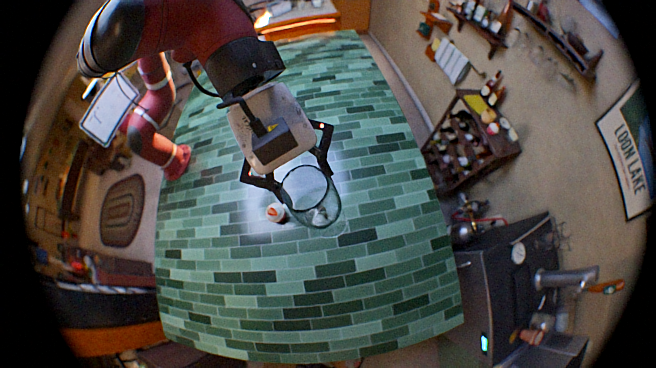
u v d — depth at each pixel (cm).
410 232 57.7
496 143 77.8
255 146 16.0
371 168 67.5
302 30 120.0
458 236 82.1
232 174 68.6
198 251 56.0
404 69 204.0
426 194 62.6
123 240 137.6
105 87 23.4
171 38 10.1
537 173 66.1
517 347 32.4
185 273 52.0
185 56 14.6
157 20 7.0
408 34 165.4
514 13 43.2
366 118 77.0
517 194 83.8
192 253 55.5
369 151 70.3
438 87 149.6
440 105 155.1
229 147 74.1
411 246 55.8
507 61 66.7
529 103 62.1
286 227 59.8
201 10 10.6
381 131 74.0
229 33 14.2
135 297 57.6
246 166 23.6
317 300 50.1
